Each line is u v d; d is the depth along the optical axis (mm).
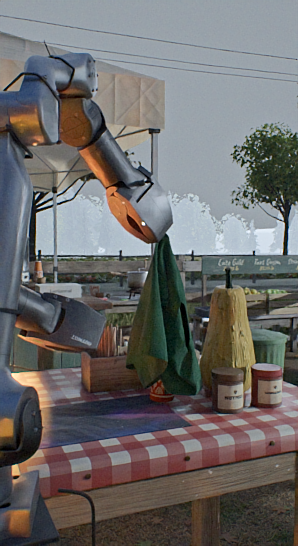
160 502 808
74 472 701
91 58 772
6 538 459
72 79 720
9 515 463
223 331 1019
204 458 781
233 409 920
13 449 463
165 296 888
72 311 826
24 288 794
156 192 881
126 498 785
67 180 4835
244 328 1030
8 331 511
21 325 795
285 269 6257
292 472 910
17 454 463
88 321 830
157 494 806
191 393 915
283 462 901
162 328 867
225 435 815
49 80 596
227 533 2078
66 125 791
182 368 899
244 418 898
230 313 1016
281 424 868
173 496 817
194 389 913
